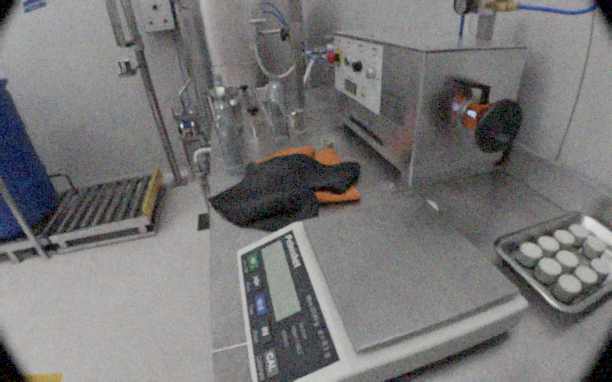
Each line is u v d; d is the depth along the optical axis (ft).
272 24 4.789
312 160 2.501
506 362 1.053
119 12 6.150
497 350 1.101
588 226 1.568
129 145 7.715
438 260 1.233
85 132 7.226
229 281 1.524
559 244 1.473
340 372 0.922
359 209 1.572
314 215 1.859
